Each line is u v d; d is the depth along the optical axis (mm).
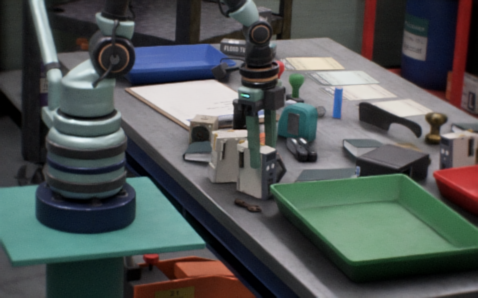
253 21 2305
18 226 2318
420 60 5758
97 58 2259
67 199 2327
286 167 2597
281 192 2376
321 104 3004
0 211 2379
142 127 2784
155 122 2820
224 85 3093
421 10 5700
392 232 2299
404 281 2118
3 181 4850
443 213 2314
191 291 3844
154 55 3245
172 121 2832
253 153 2387
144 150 2723
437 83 5760
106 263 2355
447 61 5730
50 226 2316
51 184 2320
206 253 4333
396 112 2970
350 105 3009
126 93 3008
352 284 2098
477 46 6120
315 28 6043
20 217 2358
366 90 3124
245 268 2507
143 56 3235
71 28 4394
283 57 3370
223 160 2480
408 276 2137
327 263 2171
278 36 4621
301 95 3062
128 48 2264
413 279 2127
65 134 2289
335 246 2123
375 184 2439
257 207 2381
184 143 2701
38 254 2210
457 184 2505
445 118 2764
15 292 3977
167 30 4318
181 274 3896
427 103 3056
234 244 2395
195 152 2594
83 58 3269
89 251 2234
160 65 3227
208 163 2596
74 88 2267
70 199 2324
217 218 2394
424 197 2377
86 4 4612
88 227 2298
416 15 5725
